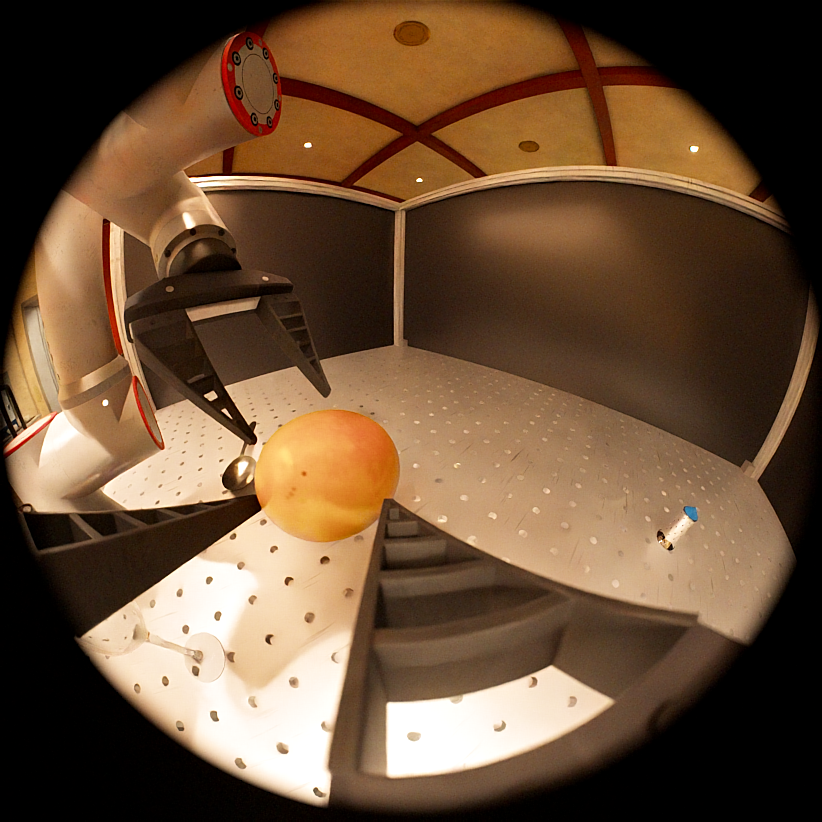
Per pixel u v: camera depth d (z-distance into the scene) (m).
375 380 0.738
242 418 0.100
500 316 0.800
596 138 0.610
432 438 0.450
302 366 0.158
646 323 0.426
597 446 0.411
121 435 0.116
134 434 0.132
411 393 0.649
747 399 0.190
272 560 0.196
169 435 0.377
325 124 0.851
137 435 0.136
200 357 0.091
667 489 0.257
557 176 0.401
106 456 0.095
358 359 0.975
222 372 0.662
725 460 0.263
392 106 0.743
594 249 0.462
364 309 1.040
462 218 0.737
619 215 0.351
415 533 0.061
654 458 0.346
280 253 0.657
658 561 0.149
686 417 0.381
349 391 0.653
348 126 0.933
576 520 0.252
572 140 0.760
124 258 0.228
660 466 0.318
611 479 0.314
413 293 1.078
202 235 0.095
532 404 0.603
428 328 1.087
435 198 0.746
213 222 0.098
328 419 0.084
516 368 0.824
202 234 0.095
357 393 0.641
